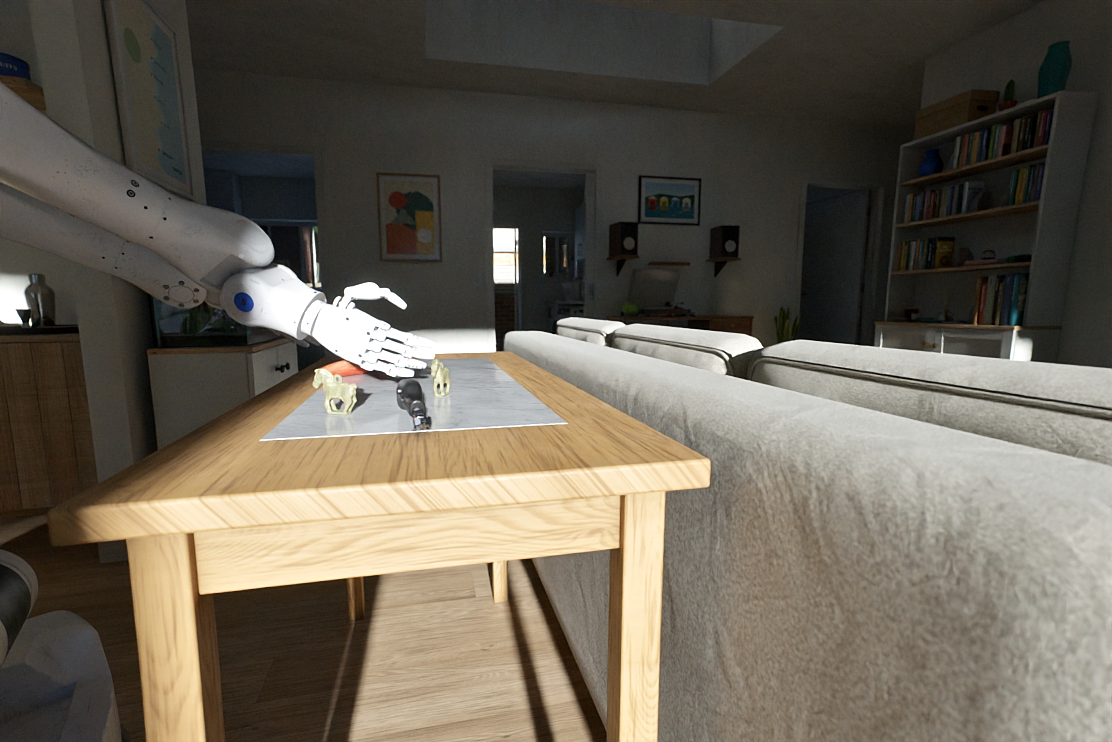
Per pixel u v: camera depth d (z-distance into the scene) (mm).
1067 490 287
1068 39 2938
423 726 1109
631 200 4613
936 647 304
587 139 4456
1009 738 270
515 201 7751
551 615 1501
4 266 2157
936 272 3552
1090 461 341
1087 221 2866
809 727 408
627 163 4560
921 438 394
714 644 539
